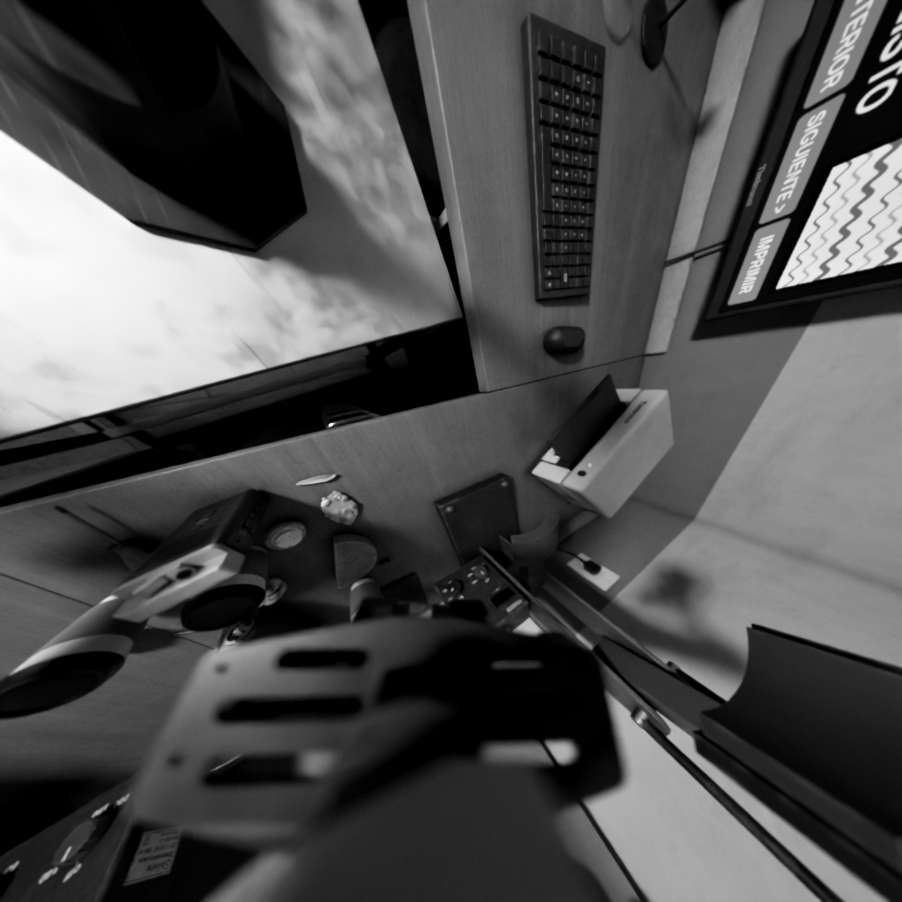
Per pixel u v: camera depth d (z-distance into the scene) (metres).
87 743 0.315
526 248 0.345
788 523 0.589
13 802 0.298
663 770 0.340
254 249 0.232
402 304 0.323
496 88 0.254
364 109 0.235
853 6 0.265
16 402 0.203
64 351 0.204
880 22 0.260
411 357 0.729
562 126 0.288
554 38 0.249
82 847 0.238
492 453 0.491
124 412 0.730
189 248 0.216
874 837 0.110
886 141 0.284
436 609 0.162
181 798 0.062
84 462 0.663
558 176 0.310
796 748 0.147
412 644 0.086
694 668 0.436
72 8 0.122
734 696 0.185
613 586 0.606
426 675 0.079
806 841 0.279
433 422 0.386
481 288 0.335
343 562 0.375
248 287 0.244
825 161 0.316
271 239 0.238
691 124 0.406
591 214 0.356
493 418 0.452
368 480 0.369
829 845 0.116
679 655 0.457
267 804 0.063
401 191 0.274
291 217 0.234
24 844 0.252
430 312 0.346
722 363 0.542
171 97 0.145
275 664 0.078
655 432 0.541
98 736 0.318
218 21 0.180
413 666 0.082
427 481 0.432
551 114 0.277
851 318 0.396
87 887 0.223
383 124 0.246
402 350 1.077
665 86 0.353
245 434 0.908
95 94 0.135
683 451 0.696
